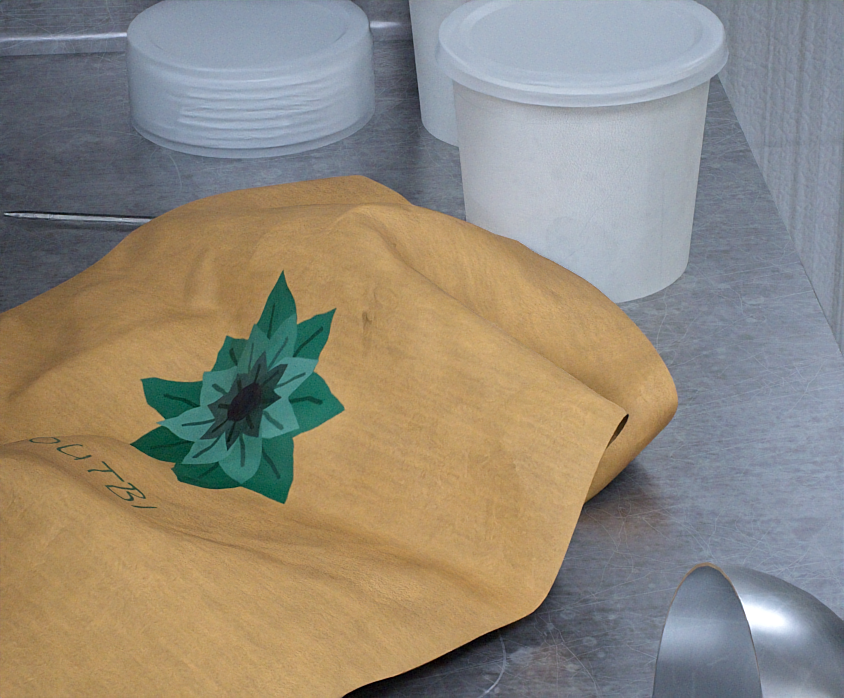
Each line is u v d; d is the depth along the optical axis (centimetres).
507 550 69.6
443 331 72.5
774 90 116.6
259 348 78.4
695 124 84.6
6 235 92.2
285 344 77.4
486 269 78.9
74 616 65.3
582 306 79.2
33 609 65.9
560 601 69.6
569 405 69.7
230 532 70.7
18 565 67.4
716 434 77.8
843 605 69.2
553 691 65.9
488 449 70.4
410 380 72.7
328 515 73.4
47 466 69.8
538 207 84.2
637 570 71.0
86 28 109.0
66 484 68.8
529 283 79.1
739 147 97.8
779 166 118.5
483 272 78.8
